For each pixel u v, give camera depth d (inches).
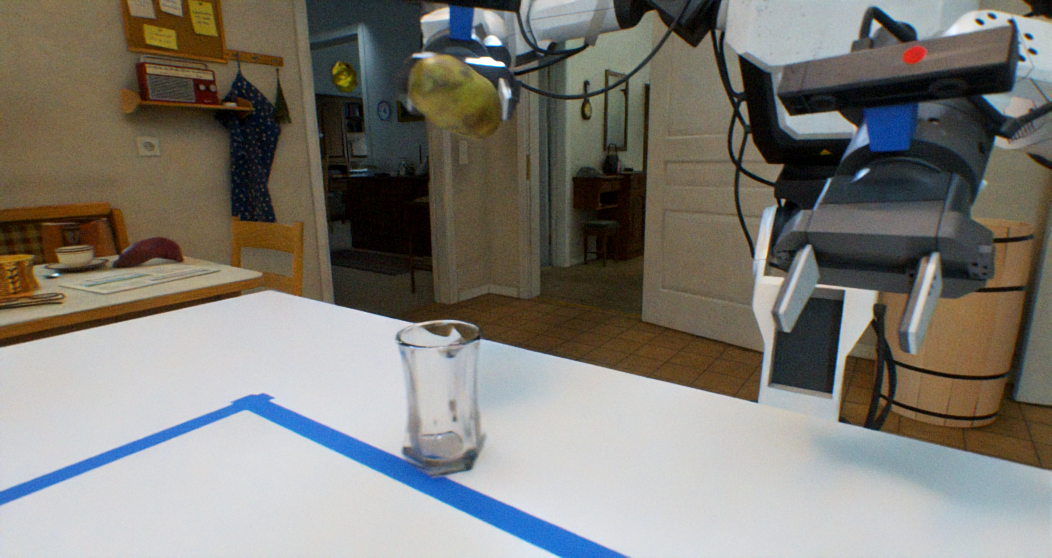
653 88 122.76
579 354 114.28
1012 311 76.94
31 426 19.28
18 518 14.26
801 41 26.39
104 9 83.80
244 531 13.62
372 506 14.52
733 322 116.92
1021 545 12.68
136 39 87.24
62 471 16.39
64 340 28.66
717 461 16.38
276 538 13.35
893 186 14.31
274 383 22.69
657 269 129.65
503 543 13.05
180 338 28.70
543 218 203.69
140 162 89.98
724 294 117.69
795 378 32.03
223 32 97.42
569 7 33.31
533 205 155.95
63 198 82.46
